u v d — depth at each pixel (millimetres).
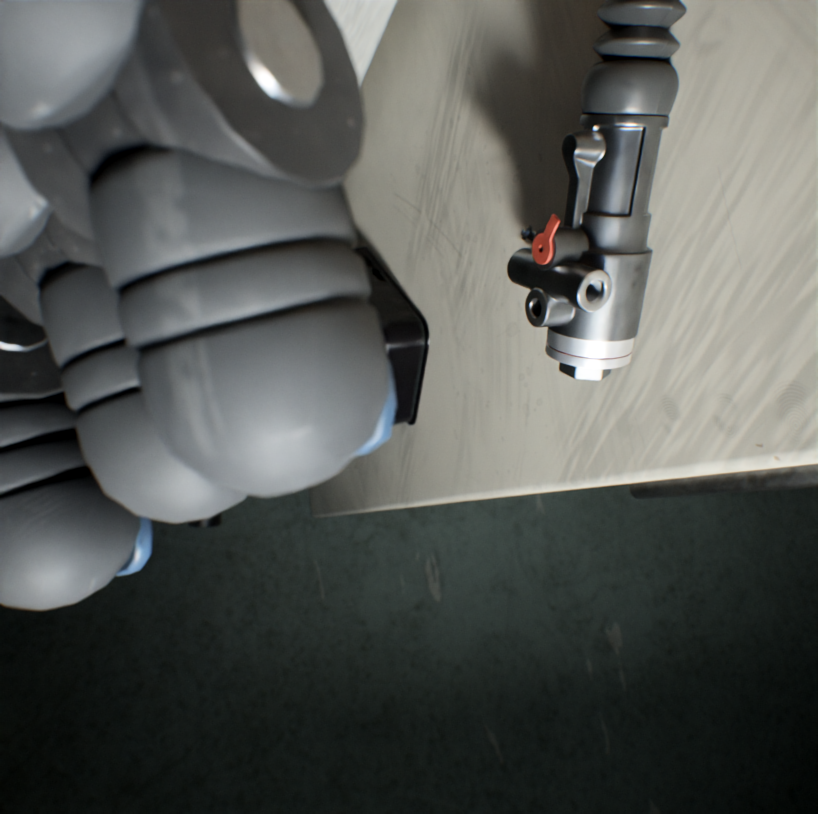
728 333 151
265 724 559
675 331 165
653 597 735
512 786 630
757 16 132
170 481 64
